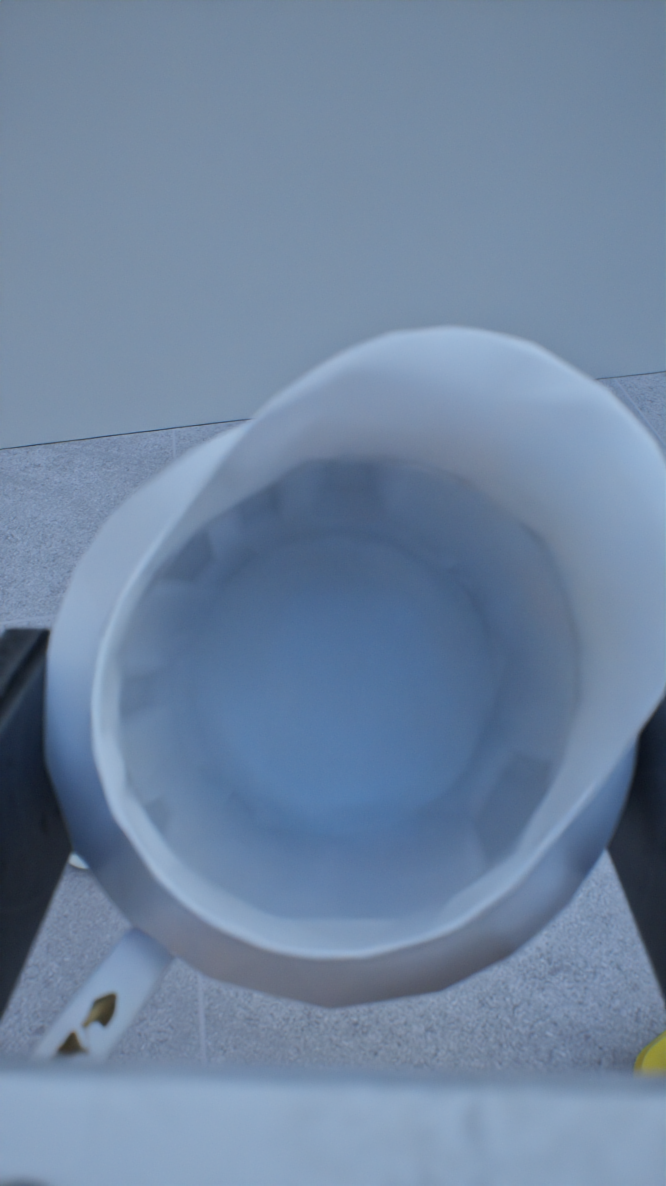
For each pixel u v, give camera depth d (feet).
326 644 0.565
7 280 1.522
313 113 1.400
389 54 1.351
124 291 1.577
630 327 1.830
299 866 0.452
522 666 0.456
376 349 0.253
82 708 0.309
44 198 1.427
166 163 1.420
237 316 1.655
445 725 0.558
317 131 1.422
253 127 1.400
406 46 1.347
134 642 0.397
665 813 0.292
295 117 1.400
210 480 0.283
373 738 0.559
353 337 1.734
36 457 1.765
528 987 0.976
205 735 0.543
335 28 1.311
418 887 0.397
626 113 1.484
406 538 0.525
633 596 0.257
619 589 0.261
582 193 1.583
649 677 0.257
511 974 0.988
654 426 1.783
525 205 1.583
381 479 0.389
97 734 0.290
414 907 0.372
